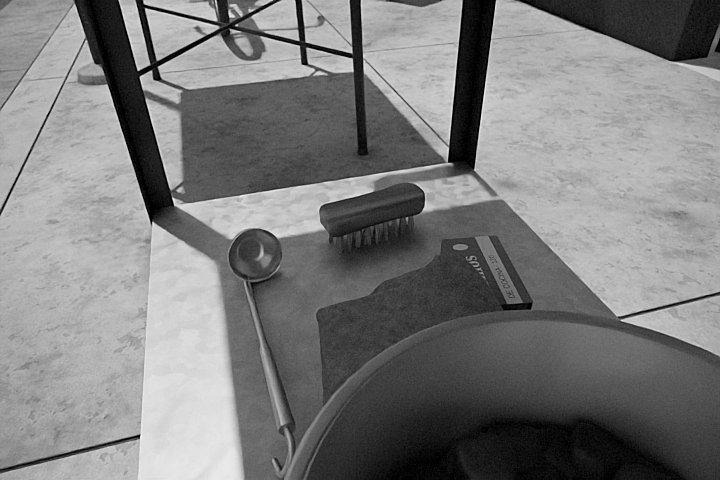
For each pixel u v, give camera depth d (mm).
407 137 1404
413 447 384
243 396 468
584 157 1297
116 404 726
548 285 583
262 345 488
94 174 1262
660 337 357
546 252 631
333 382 459
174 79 1803
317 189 759
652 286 908
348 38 2182
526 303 524
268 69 1875
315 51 2042
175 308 562
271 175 1246
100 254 1004
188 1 2800
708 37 1861
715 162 1267
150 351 513
